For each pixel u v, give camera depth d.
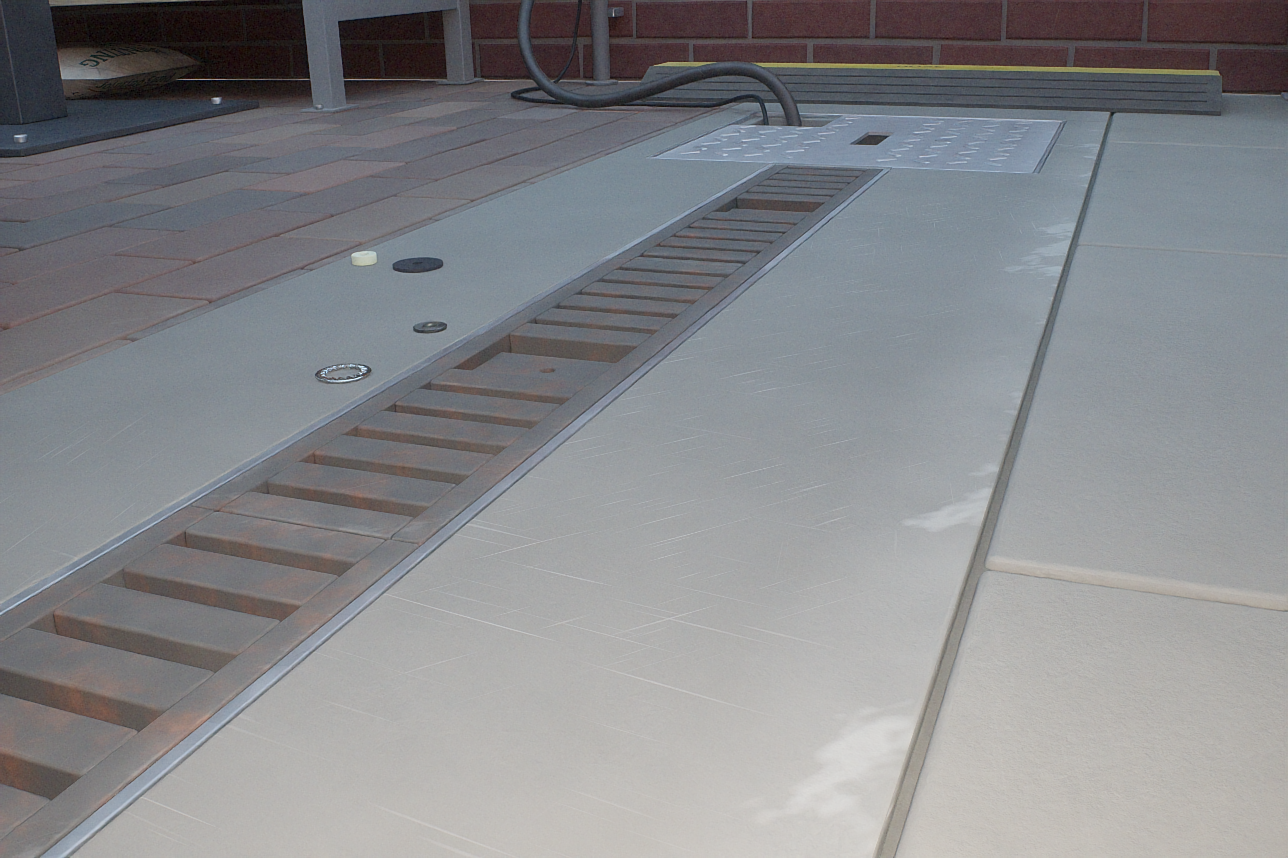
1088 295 0.864
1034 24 2.071
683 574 0.491
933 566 0.491
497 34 2.433
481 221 1.150
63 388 0.728
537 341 0.804
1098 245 1.015
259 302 0.900
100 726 0.401
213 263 1.026
